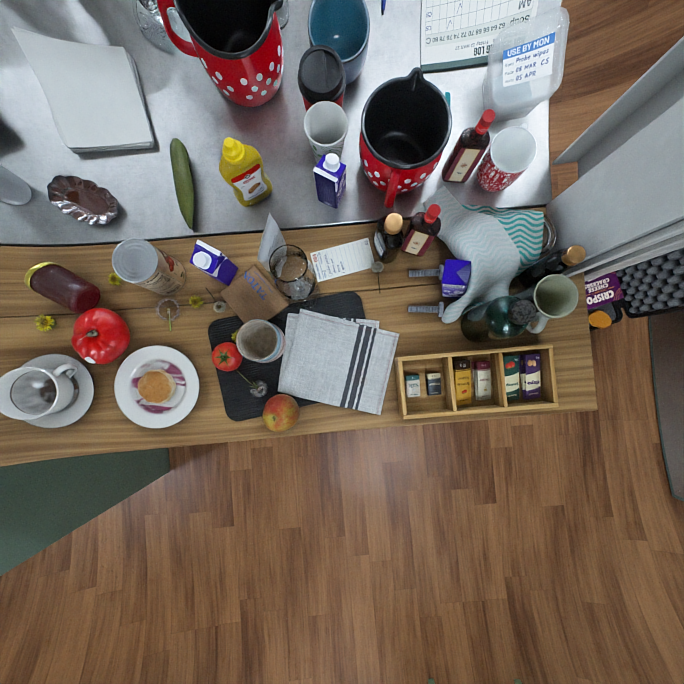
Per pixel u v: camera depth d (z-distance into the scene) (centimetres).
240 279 74.5
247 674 161.9
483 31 75.3
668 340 156.3
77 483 109.5
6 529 92.0
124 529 163.0
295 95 75.6
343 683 161.9
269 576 162.7
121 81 74.3
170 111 75.5
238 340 64.5
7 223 75.0
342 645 162.1
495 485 163.5
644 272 138.8
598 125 65.2
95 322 68.0
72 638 162.3
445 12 75.4
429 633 162.3
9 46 75.6
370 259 74.9
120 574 162.7
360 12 69.7
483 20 75.4
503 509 163.3
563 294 67.0
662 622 162.6
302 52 75.8
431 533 163.1
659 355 160.1
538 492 163.5
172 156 71.5
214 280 74.9
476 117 75.6
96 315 68.4
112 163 75.3
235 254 75.0
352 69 69.9
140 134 74.1
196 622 162.3
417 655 162.1
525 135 67.1
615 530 163.2
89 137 74.1
